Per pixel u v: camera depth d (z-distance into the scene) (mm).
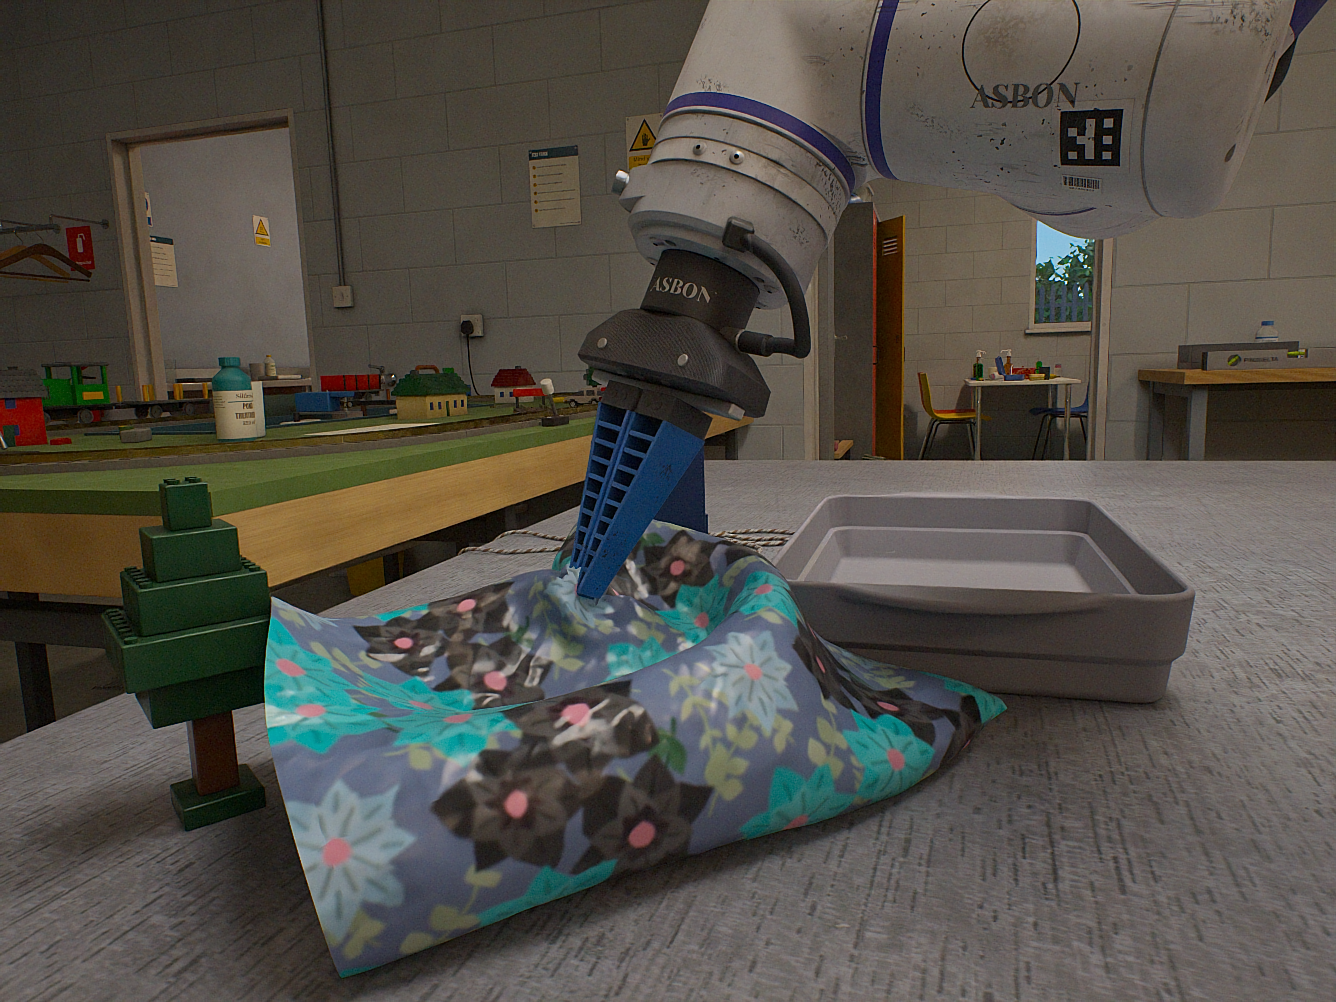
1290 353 2393
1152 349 2935
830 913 300
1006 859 329
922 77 357
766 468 1593
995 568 756
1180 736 430
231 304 5953
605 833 293
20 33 4080
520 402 3038
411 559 3891
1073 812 361
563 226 3462
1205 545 851
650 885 319
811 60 381
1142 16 312
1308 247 2768
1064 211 431
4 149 4208
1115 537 636
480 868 275
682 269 407
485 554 912
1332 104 2696
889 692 428
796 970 272
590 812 291
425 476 1180
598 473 433
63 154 4112
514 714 306
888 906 303
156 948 292
